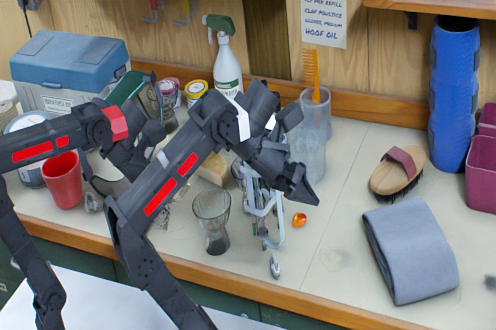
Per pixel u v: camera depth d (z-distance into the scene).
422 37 1.906
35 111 2.088
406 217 1.679
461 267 1.629
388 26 1.935
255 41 2.146
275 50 2.129
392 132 2.027
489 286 1.578
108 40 2.261
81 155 1.961
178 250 1.795
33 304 1.663
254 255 1.746
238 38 2.170
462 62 1.715
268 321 1.757
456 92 1.752
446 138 1.821
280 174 1.385
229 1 2.124
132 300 1.742
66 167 2.008
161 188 1.253
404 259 1.564
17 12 2.538
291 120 1.353
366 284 1.630
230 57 2.074
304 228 1.791
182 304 1.373
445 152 1.841
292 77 2.148
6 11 2.560
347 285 1.636
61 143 1.506
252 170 1.589
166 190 1.262
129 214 1.236
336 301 1.607
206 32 2.212
